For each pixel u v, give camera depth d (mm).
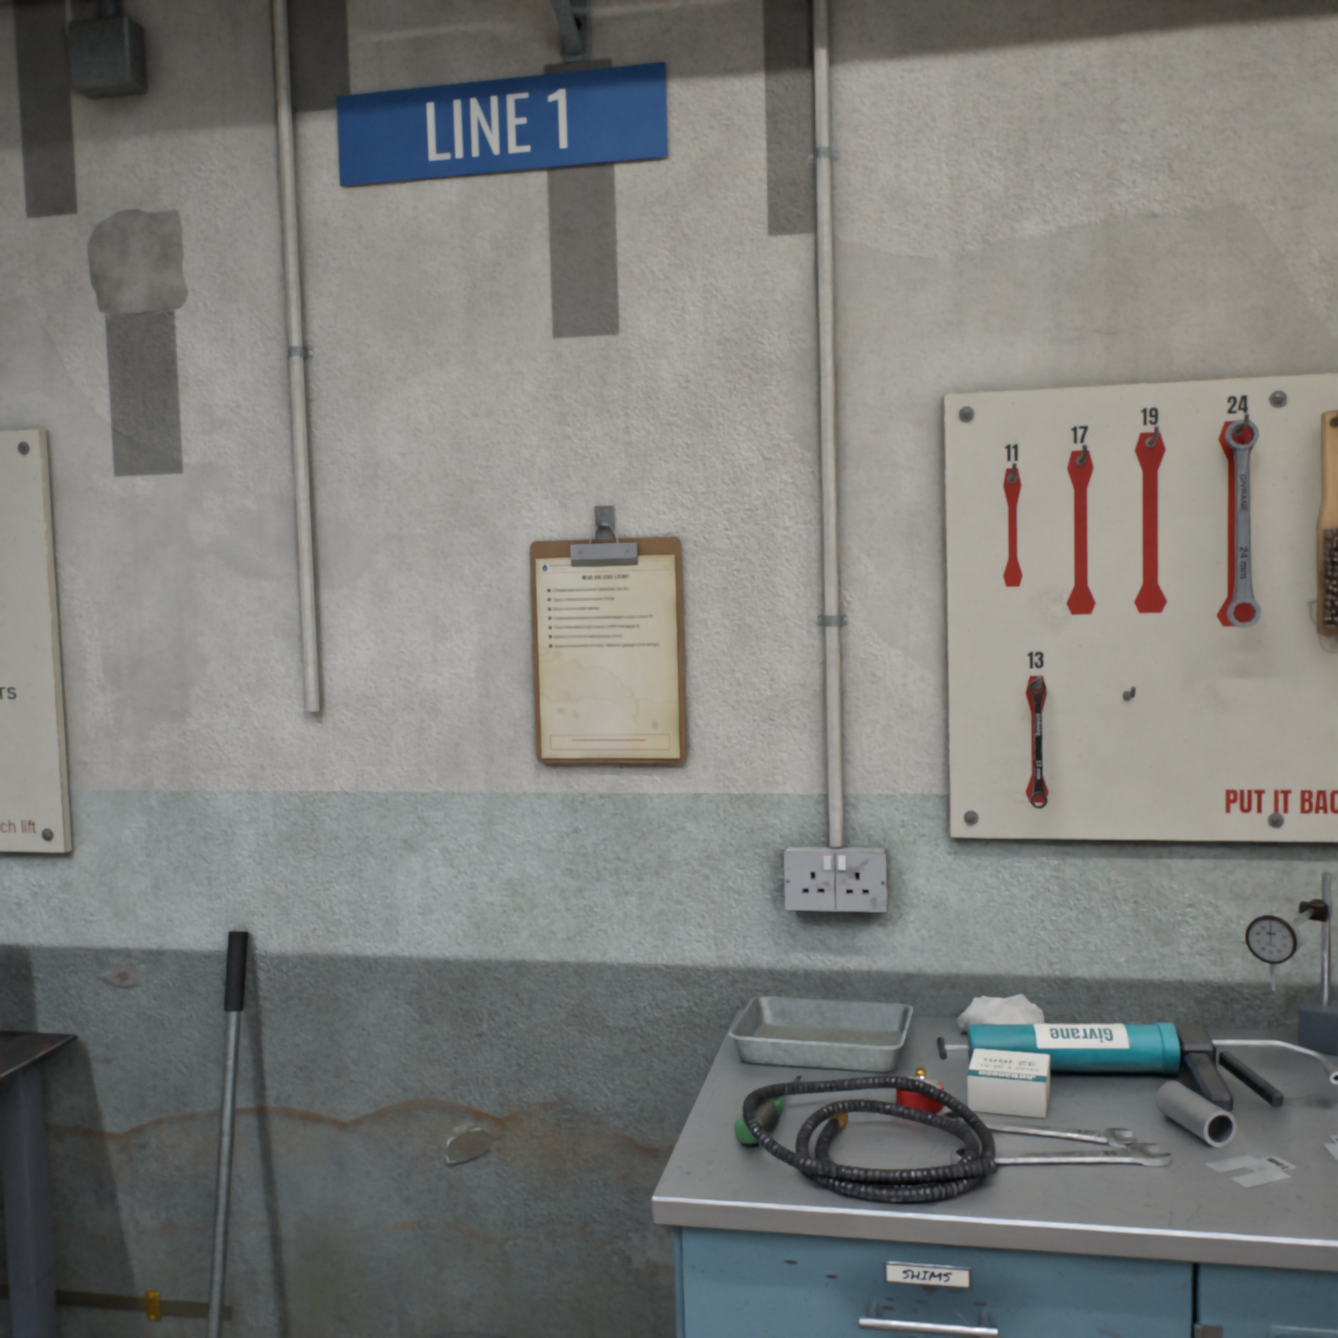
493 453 1989
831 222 1855
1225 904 1835
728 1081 1691
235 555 2084
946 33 1819
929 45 1825
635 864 1996
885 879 1884
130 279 2076
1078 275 1810
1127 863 1857
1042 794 1820
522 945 2040
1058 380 1825
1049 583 1831
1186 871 1842
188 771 2128
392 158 1979
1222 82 1757
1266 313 1768
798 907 1912
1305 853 1810
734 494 1924
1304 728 1781
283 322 2038
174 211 2058
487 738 2026
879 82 1841
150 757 2139
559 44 1923
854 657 1908
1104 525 1811
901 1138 1507
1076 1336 1322
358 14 1978
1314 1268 1257
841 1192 1372
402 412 2012
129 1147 2202
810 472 1900
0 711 2165
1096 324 1810
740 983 1978
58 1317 2254
